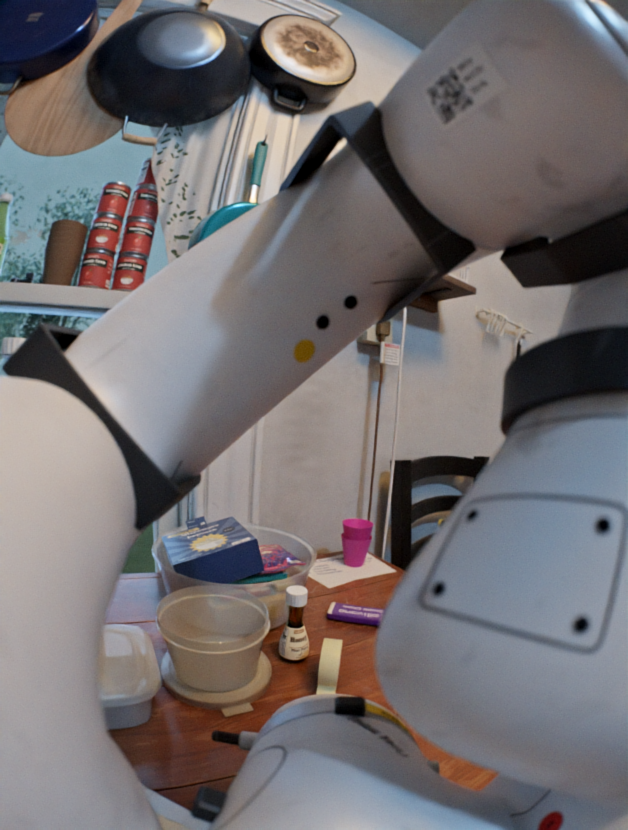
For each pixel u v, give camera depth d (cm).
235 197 61.9
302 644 37.5
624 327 6.6
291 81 58.6
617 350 6.6
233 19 52.7
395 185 10.4
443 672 5.9
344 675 35.6
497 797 7.4
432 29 77.6
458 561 7.1
